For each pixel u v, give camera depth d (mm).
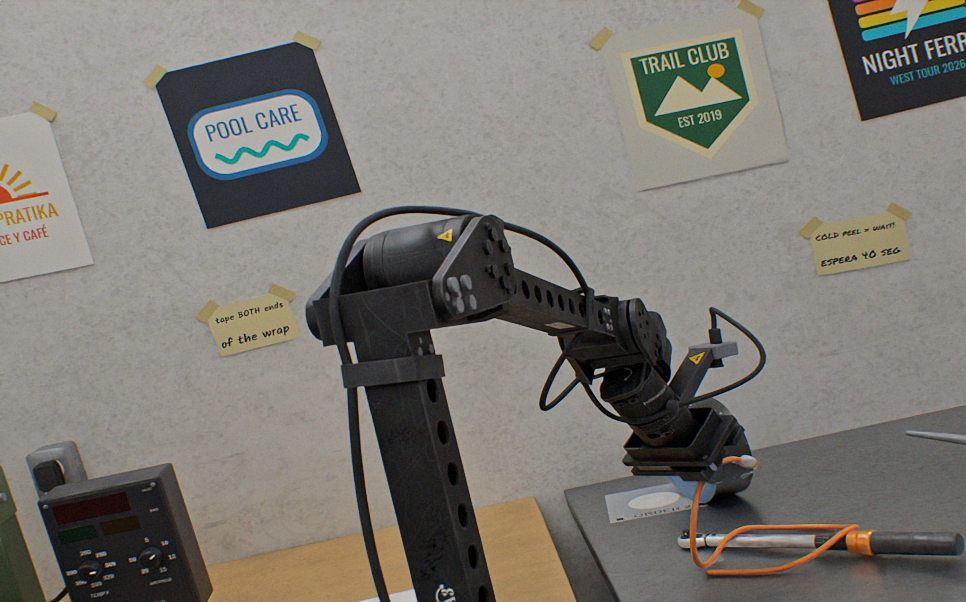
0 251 1558
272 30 1540
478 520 1569
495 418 1622
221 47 1540
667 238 1602
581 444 1633
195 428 1603
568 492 1615
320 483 1621
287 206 1569
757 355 1629
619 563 1293
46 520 1314
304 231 1576
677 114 1579
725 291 1615
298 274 1583
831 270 1617
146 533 1321
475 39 1555
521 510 1575
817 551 1162
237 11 1535
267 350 1594
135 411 1595
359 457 633
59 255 1562
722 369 1629
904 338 1636
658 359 1137
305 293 1586
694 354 1195
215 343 1589
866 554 1159
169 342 1586
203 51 1539
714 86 1577
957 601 1024
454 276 643
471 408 1618
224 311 1583
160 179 1557
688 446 1115
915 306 1631
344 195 1571
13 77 1531
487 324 1604
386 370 629
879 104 1591
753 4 1565
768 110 1585
